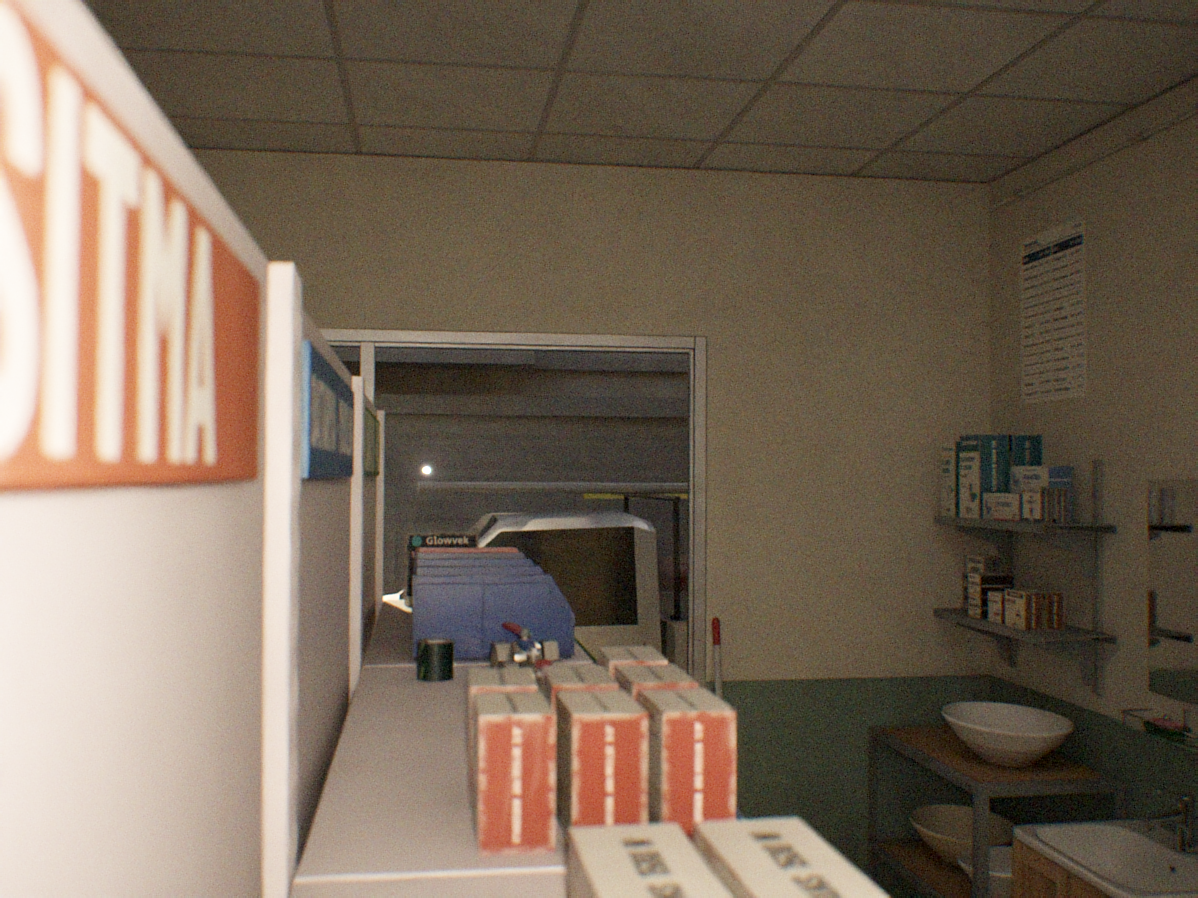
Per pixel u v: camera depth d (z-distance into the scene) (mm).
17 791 290
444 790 1003
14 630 288
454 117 3639
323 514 1180
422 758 1116
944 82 3283
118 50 3052
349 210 4058
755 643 4236
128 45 3021
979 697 4357
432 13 2814
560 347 4169
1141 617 3436
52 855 317
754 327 4261
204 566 540
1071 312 3827
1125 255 3531
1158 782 3343
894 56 3083
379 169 4076
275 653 748
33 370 271
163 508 453
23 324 264
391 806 953
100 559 365
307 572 1021
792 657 4255
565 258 4165
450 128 3750
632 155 4067
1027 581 4098
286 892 746
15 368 259
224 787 597
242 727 656
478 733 844
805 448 4279
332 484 1293
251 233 4008
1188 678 3199
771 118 3632
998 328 4323
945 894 3701
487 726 835
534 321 4144
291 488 761
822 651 4272
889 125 3693
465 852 838
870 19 2833
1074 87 3310
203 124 3715
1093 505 3658
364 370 4059
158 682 446
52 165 283
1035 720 3852
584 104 3507
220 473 523
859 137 3828
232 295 551
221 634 586
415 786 1015
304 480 990
